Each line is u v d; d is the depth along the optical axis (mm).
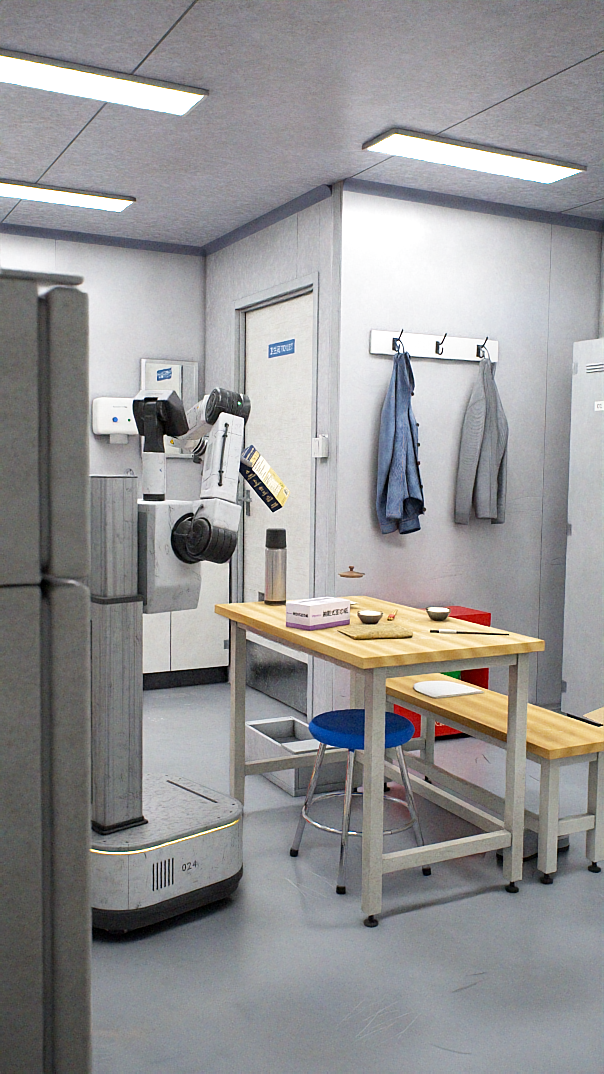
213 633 5340
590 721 4455
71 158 3953
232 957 2430
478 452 4470
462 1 2566
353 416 4312
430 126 3520
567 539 4512
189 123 3523
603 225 4871
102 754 2532
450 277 4494
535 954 2466
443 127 3529
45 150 3855
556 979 2347
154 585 2561
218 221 4961
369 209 4271
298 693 4814
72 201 4553
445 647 2635
